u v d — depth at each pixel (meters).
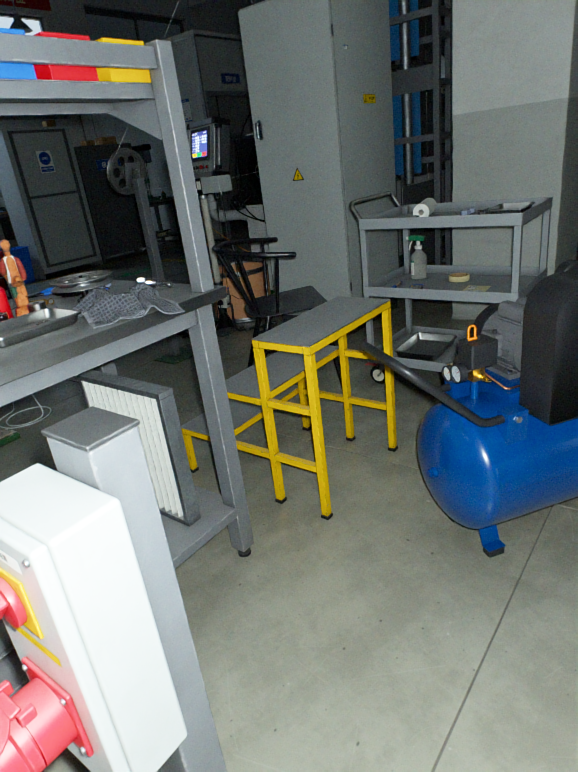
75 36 0.987
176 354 3.429
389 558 1.543
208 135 4.330
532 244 3.039
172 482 1.459
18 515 0.493
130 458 0.546
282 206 3.364
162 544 0.600
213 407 1.413
